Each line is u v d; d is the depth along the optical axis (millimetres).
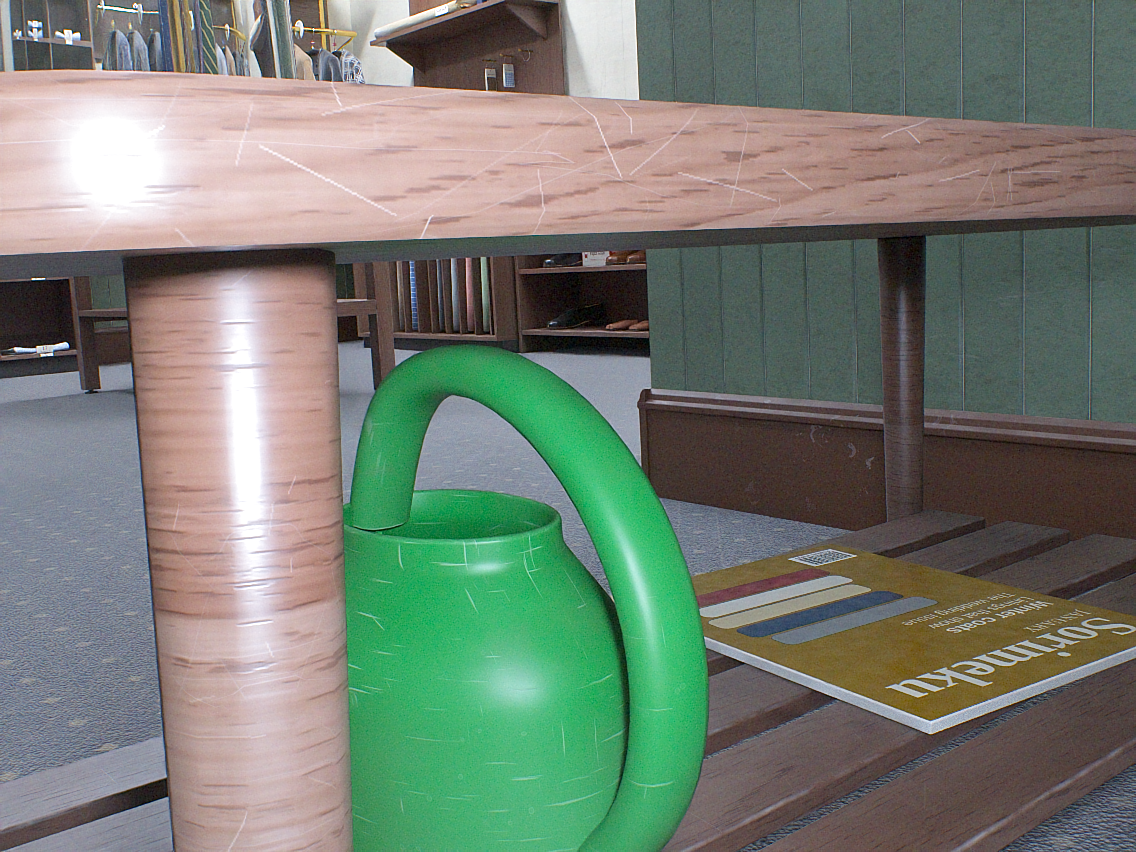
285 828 224
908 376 1005
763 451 1756
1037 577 801
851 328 1620
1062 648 642
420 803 389
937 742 566
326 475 227
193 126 164
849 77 1573
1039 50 1368
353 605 413
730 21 1716
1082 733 547
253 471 217
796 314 1691
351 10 6584
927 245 1513
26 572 1655
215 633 218
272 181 172
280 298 217
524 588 398
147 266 215
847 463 1640
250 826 221
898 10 1502
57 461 2686
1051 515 1416
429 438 2746
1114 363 1347
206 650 219
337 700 233
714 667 676
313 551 225
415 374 424
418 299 5687
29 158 156
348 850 239
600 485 358
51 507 2131
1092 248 1351
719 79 1746
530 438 376
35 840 495
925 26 1476
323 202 177
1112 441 1346
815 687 617
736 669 654
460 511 487
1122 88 1301
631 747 357
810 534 1640
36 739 1042
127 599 1487
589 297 5291
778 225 247
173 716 224
